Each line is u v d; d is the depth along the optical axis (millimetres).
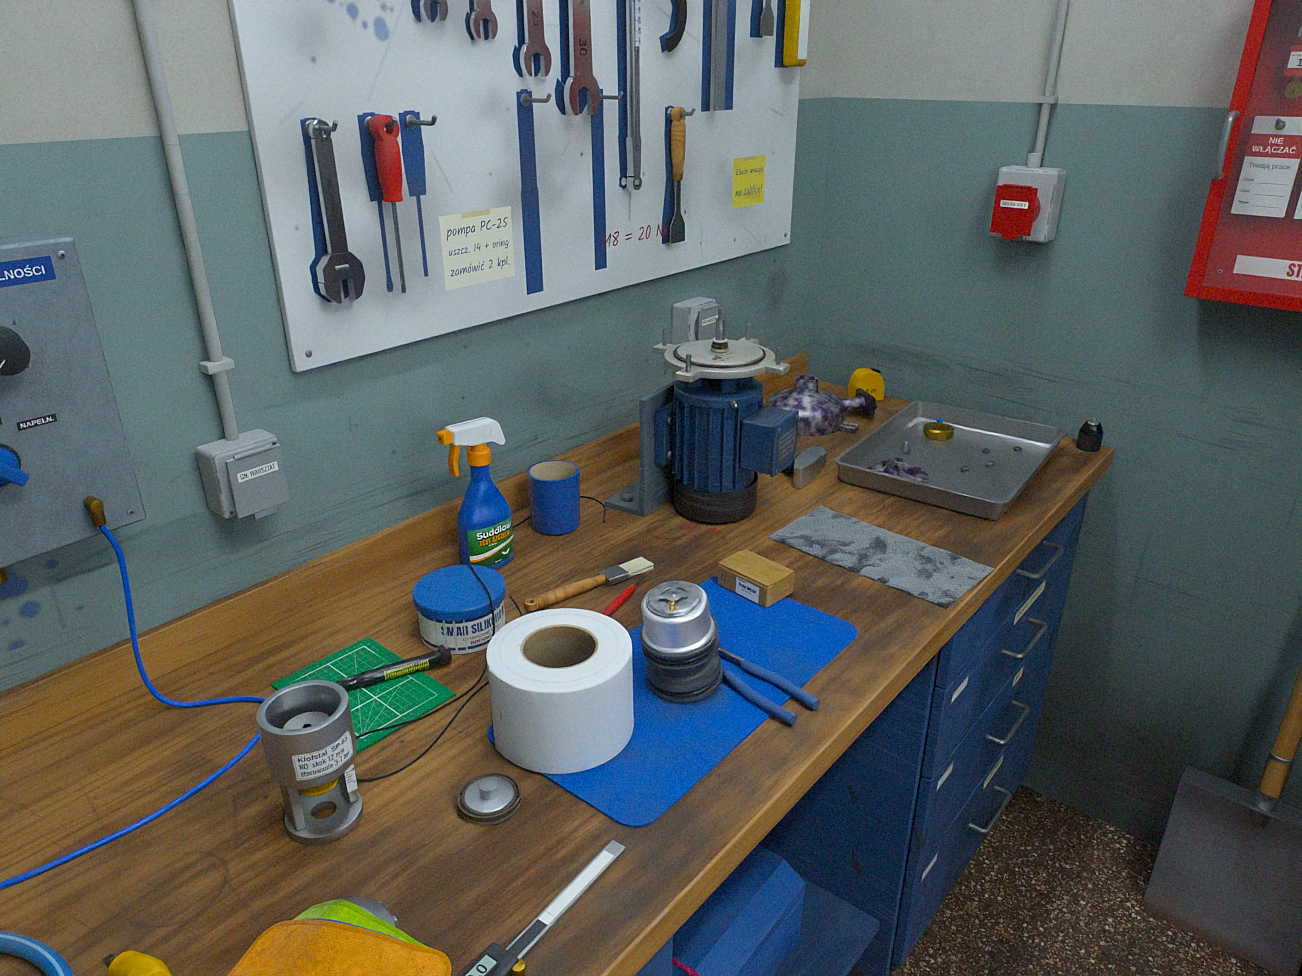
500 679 930
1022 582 1589
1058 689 2070
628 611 1243
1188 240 1625
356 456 1264
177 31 952
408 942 762
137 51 929
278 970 722
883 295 2025
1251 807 1684
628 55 1409
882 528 1464
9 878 838
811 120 1914
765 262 1923
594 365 1594
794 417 1418
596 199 1471
